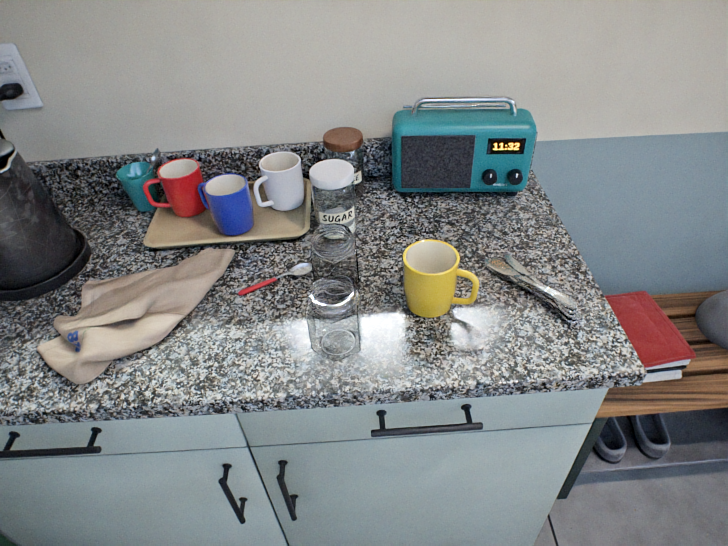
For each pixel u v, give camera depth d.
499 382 0.656
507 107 0.987
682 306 1.284
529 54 0.920
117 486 0.869
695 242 1.246
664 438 1.316
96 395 0.666
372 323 0.744
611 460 1.287
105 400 0.660
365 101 0.965
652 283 1.336
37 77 0.900
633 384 0.671
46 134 0.974
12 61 0.871
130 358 0.712
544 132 1.026
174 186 0.911
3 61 0.870
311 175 0.826
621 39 0.908
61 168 1.003
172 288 0.775
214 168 1.022
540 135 1.031
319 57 0.906
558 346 0.696
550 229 0.895
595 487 1.394
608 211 1.169
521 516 1.039
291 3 0.844
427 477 0.899
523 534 1.107
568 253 0.844
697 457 1.303
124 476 0.847
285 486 0.819
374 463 0.855
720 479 1.391
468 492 0.949
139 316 0.745
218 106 0.957
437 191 0.970
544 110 0.994
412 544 1.111
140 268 0.862
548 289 0.744
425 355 0.695
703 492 1.366
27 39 0.856
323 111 0.974
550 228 0.897
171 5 0.835
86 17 0.839
